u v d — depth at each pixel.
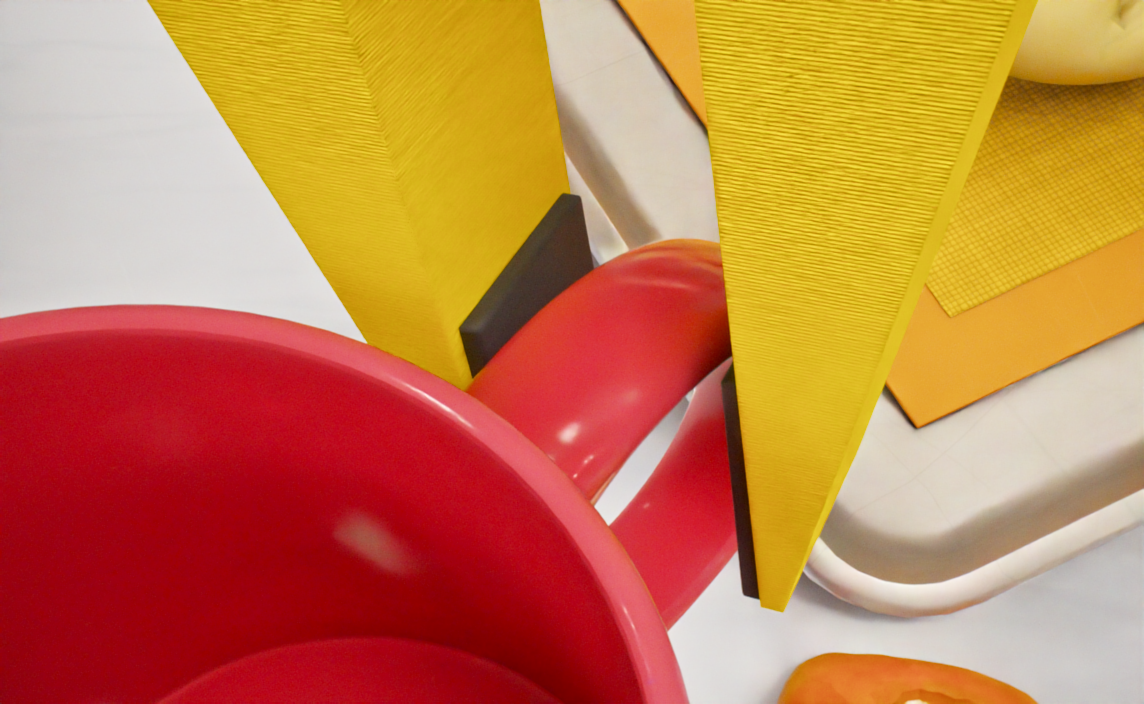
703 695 0.243
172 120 0.279
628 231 0.256
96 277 0.270
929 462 0.250
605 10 0.279
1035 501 0.245
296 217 0.122
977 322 0.255
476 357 0.130
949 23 0.085
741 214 0.103
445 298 0.125
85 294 0.269
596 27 0.278
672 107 0.272
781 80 0.093
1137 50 0.239
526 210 0.135
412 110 0.114
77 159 0.277
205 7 0.108
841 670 0.224
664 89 0.273
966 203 0.261
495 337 0.131
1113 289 0.256
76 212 0.274
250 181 0.275
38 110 0.281
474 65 0.121
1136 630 0.243
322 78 0.109
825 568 0.229
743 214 0.103
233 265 0.270
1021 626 0.244
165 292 0.269
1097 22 0.235
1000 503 0.247
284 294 0.267
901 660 0.226
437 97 0.117
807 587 0.248
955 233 0.260
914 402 0.251
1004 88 0.268
